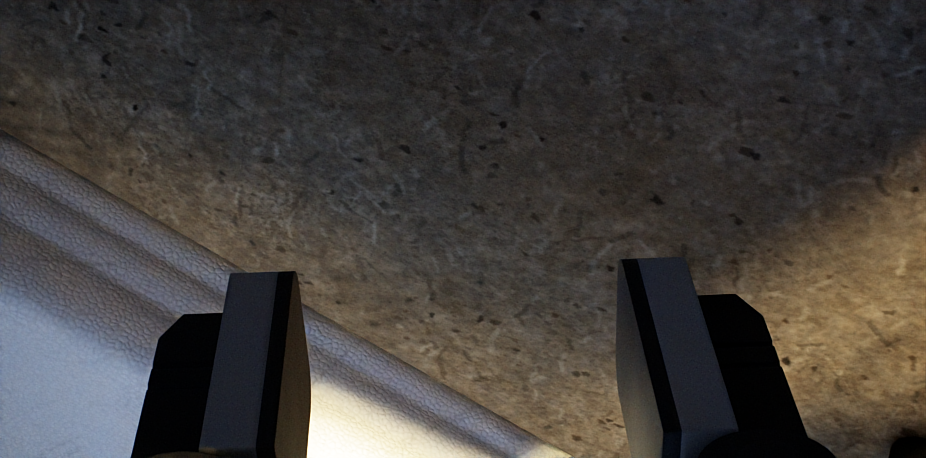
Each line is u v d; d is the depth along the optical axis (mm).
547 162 1140
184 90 1202
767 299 1180
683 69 1034
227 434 150
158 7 1140
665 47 1024
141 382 361
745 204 1111
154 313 367
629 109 1076
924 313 1139
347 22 1095
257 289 173
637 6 1005
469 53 1082
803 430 154
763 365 165
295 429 168
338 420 377
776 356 166
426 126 1150
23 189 368
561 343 1298
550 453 402
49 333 357
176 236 382
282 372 159
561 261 1219
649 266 176
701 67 1028
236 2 1112
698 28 1004
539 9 1032
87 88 1235
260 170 1247
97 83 1227
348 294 1336
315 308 1367
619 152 1110
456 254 1252
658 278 173
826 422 1271
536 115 1108
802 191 1084
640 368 165
